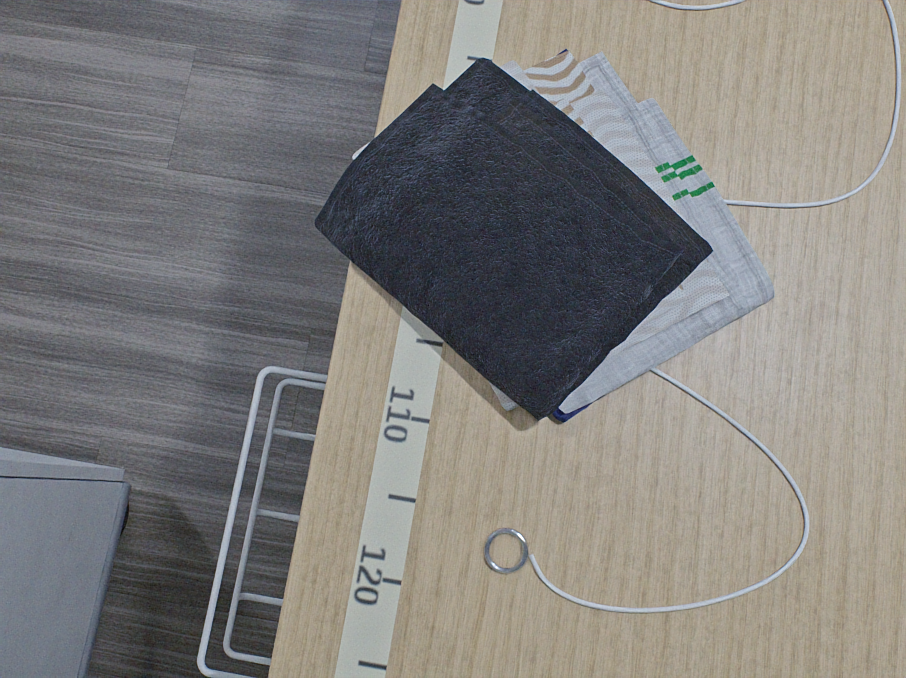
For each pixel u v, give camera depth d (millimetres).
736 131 584
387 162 567
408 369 557
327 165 1558
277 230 1537
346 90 1585
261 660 779
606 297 526
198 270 1525
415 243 546
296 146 1566
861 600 526
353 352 560
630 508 538
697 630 524
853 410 547
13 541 1020
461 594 530
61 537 1144
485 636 525
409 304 549
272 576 1425
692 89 590
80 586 1230
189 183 1556
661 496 539
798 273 565
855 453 542
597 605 525
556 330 525
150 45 1608
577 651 523
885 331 557
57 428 1477
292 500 1447
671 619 525
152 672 1399
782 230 570
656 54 595
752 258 561
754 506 537
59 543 1141
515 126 560
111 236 1540
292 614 530
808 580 528
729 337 557
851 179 576
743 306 547
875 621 523
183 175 1559
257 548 1434
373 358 559
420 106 581
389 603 529
